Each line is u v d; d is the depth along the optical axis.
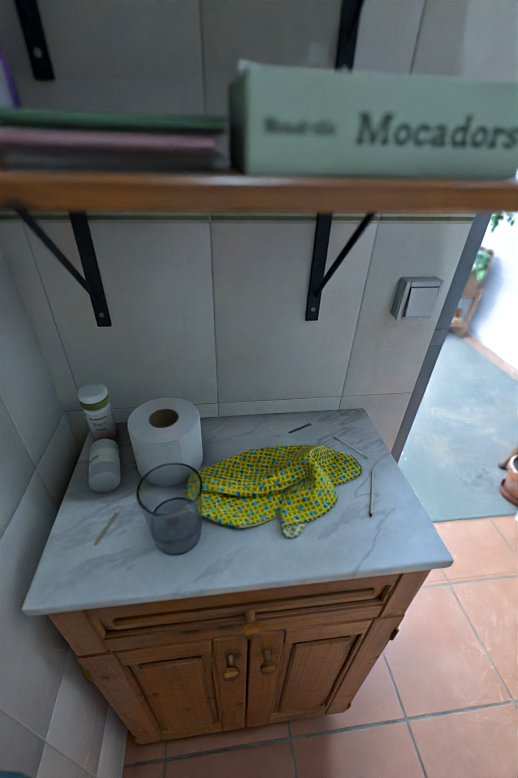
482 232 0.589
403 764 0.912
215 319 0.584
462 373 2.454
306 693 0.795
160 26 0.379
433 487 1.639
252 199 0.253
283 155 0.252
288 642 0.602
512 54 0.429
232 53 0.398
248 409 0.704
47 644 0.549
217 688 0.706
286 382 0.677
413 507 0.538
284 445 0.639
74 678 0.638
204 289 0.552
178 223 0.494
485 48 0.423
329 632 0.598
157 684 0.646
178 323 0.580
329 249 0.539
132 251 0.507
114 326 0.570
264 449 0.605
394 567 0.463
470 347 2.768
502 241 2.599
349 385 0.699
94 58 0.387
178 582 0.440
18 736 0.462
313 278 0.557
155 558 0.464
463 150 0.271
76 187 0.236
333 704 0.876
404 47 0.413
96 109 0.412
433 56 0.421
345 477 0.578
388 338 0.646
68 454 0.661
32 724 0.496
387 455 0.625
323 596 0.526
